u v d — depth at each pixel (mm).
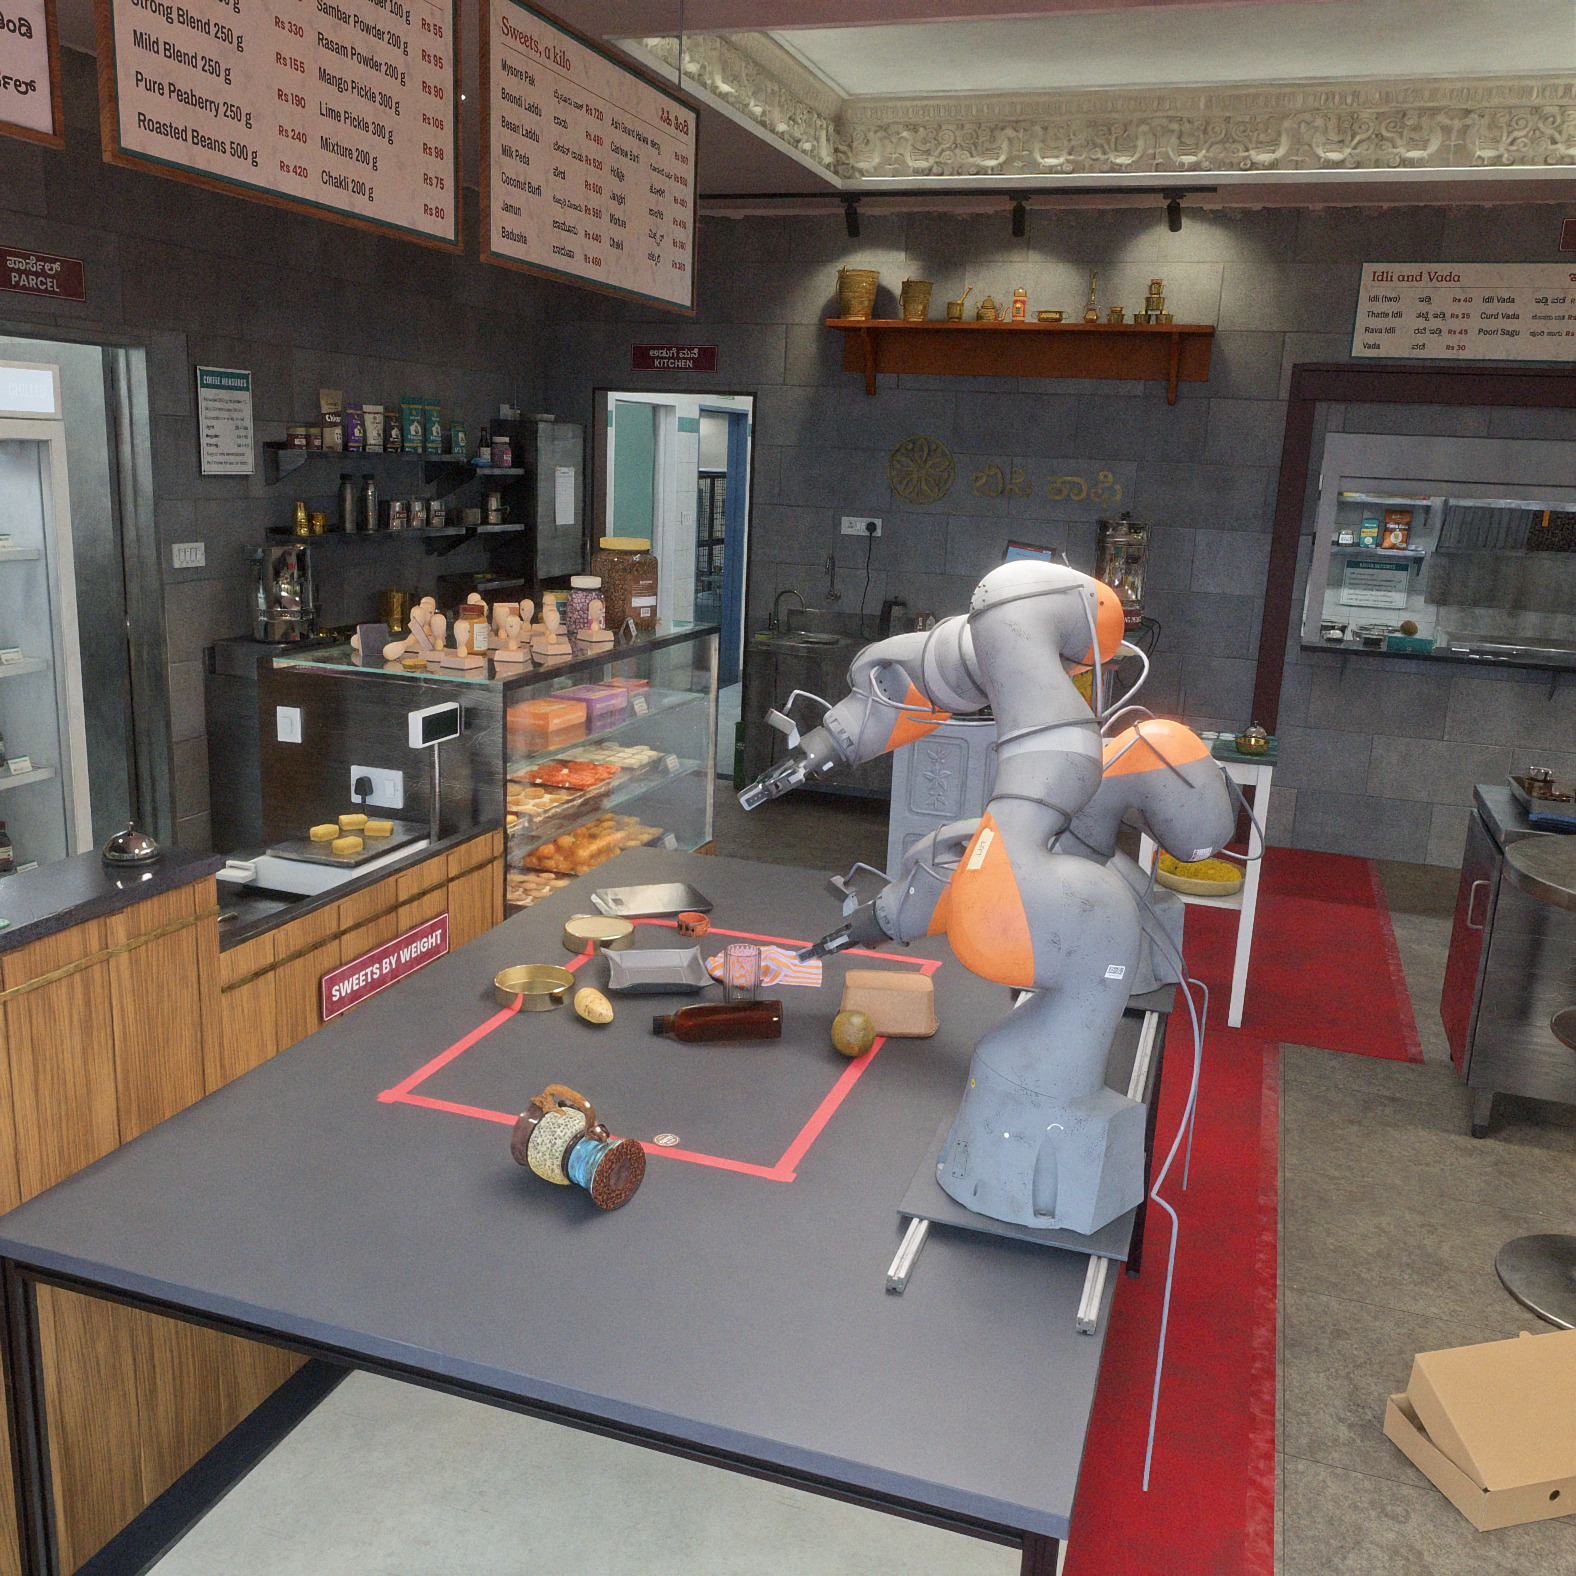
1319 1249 3402
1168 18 5152
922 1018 2384
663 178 3715
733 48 5358
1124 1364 2927
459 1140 1972
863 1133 2045
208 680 5560
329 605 6268
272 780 3329
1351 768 6861
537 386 7772
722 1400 1458
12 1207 1965
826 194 6707
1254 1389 2865
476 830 3052
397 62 2606
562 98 3180
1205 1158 3818
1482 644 8442
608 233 3460
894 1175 1930
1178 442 6822
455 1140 1972
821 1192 1877
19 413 3879
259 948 2403
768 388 7423
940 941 2872
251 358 5624
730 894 3115
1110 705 7174
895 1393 1481
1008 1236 1750
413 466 6751
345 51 2465
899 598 7418
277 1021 2467
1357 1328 3093
